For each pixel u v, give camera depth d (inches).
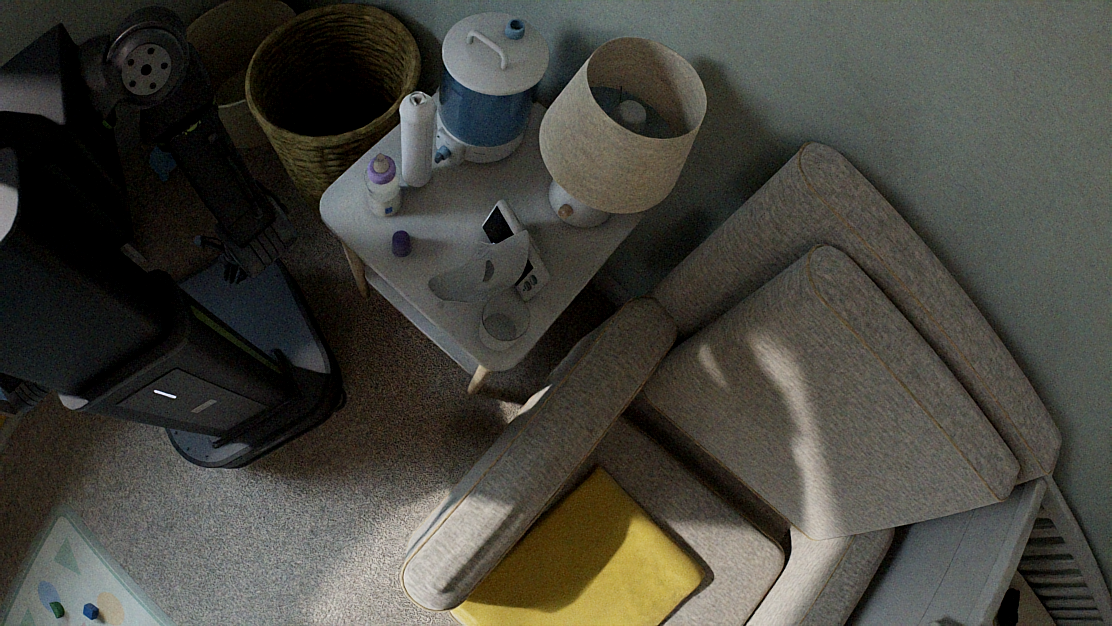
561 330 64.35
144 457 51.65
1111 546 29.06
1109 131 15.68
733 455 41.38
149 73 18.11
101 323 18.90
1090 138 16.94
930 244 30.08
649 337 39.78
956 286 27.04
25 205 12.01
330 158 46.72
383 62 53.42
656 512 43.21
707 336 36.05
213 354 28.84
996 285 27.74
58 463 48.55
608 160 30.81
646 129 41.48
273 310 49.61
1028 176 21.53
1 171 11.64
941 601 31.73
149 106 19.33
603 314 65.73
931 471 28.99
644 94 36.65
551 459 36.38
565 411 37.79
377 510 55.64
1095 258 20.35
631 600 40.07
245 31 60.17
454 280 39.55
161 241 58.26
